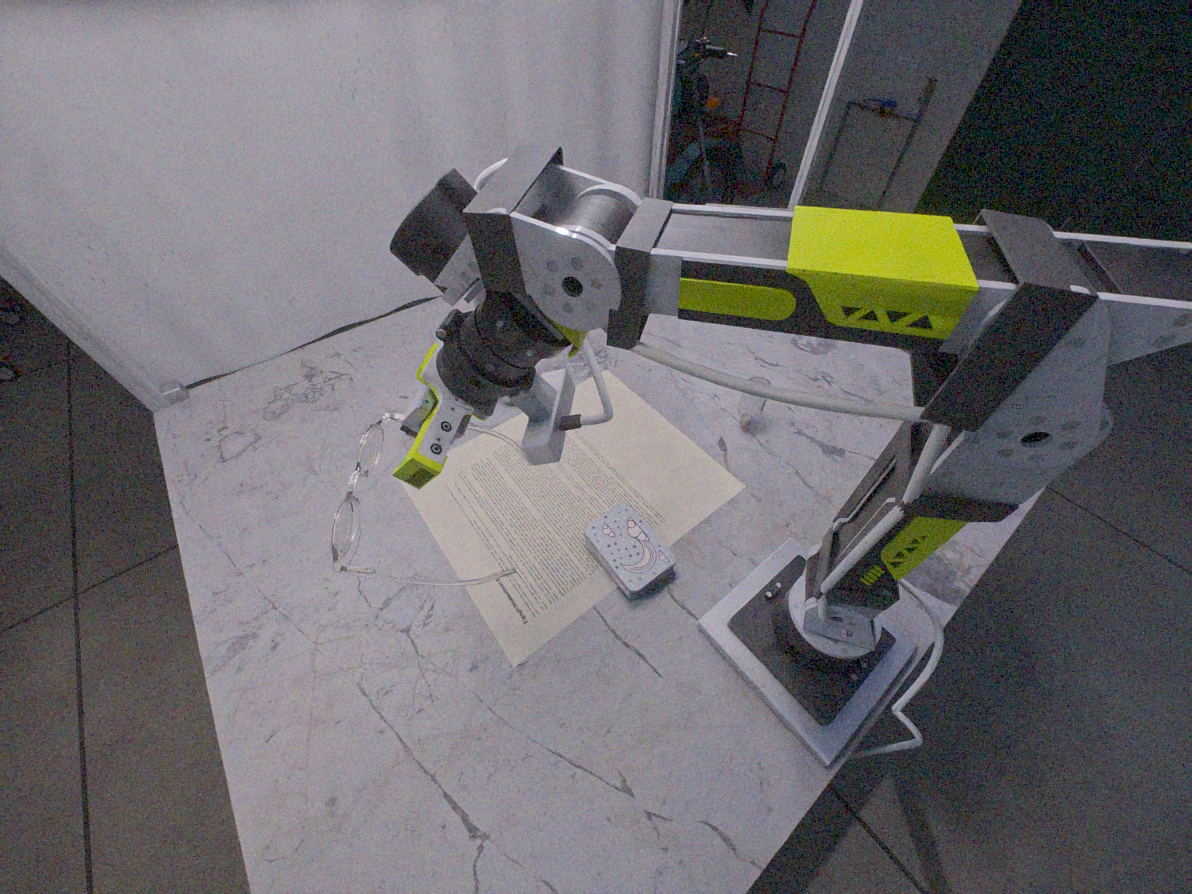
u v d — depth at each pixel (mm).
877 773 1136
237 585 585
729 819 440
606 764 468
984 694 1255
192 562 605
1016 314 176
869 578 351
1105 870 1018
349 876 410
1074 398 195
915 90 2723
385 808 442
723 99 3524
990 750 1169
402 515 656
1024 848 1043
